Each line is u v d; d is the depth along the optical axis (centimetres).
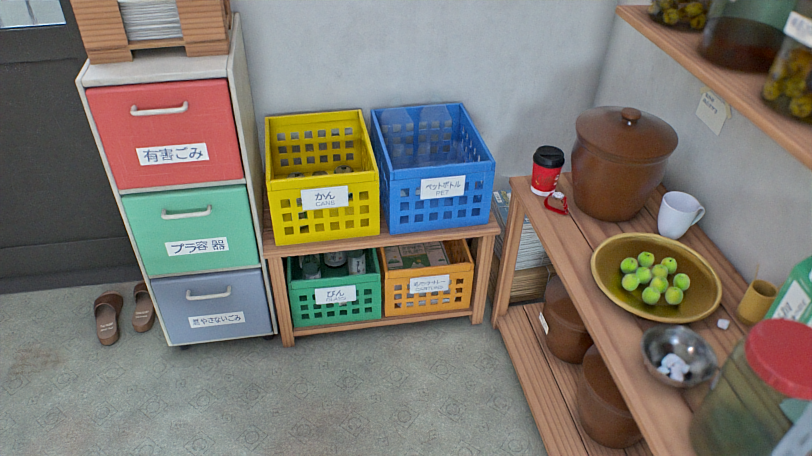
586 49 197.6
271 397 186.4
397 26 181.5
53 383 188.1
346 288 191.4
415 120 199.4
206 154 151.2
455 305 206.1
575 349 181.1
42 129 191.1
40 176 201.4
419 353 201.1
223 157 152.7
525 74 199.7
